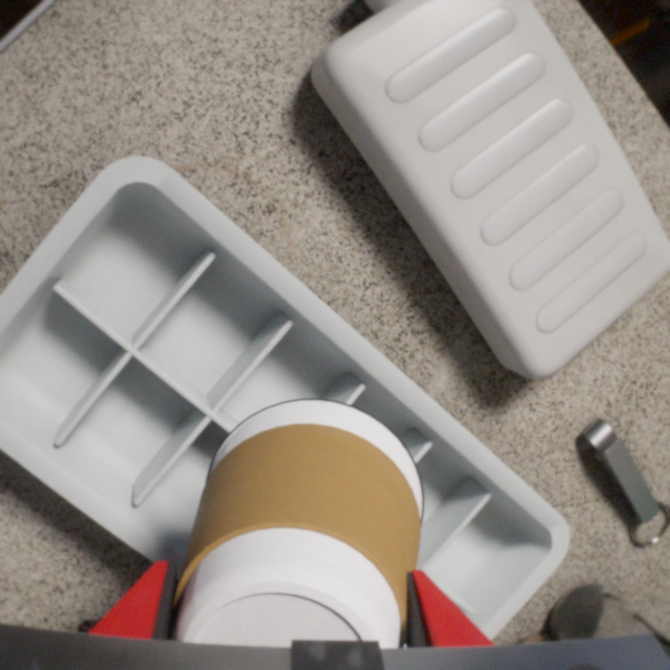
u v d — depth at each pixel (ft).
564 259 0.999
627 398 1.195
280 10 0.963
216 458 0.768
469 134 0.938
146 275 0.980
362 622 0.460
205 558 0.516
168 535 0.973
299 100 0.992
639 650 0.351
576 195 0.987
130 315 0.985
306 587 0.458
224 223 0.891
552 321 1.009
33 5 3.468
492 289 0.984
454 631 0.475
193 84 0.957
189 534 1.023
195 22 0.941
